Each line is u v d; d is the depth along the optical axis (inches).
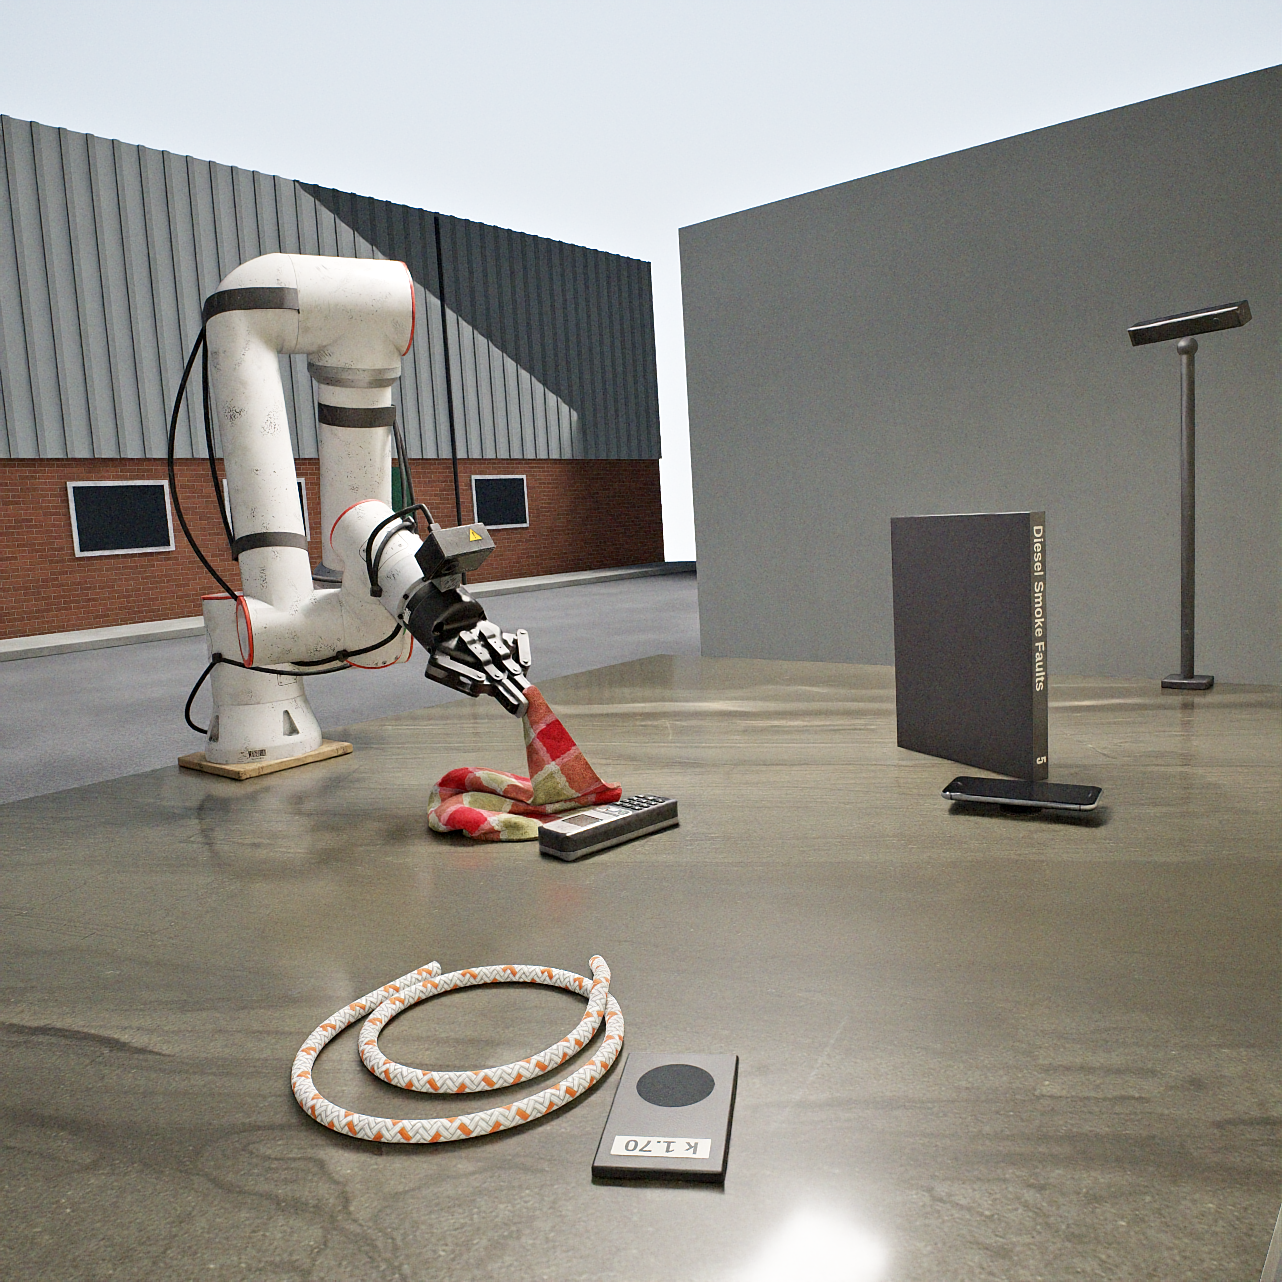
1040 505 179.93
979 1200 16.76
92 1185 18.44
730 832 37.03
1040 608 40.42
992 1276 15.06
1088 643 177.74
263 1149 19.33
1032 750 40.90
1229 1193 16.46
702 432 224.23
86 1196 18.13
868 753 47.42
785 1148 18.50
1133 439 168.75
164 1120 20.47
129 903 33.16
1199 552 164.62
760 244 208.84
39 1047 23.75
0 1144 19.86
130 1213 17.61
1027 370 178.26
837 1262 15.57
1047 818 36.37
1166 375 164.28
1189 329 55.67
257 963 27.94
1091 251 168.97
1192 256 159.57
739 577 223.00
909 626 46.70
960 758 44.64
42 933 30.92
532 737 39.68
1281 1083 19.40
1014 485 182.39
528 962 27.07
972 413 185.52
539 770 39.22
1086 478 174.36
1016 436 181.01
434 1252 16.30
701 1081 20.43
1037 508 180.33
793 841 35.61
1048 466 178.16
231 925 30.80
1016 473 181.88
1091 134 166.48
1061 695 58.07
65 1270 16.24
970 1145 18.23
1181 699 54.98
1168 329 56.65
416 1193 17.81
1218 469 161.28
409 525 44.29
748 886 31.62
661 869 33.60
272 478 44.98
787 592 215.70
